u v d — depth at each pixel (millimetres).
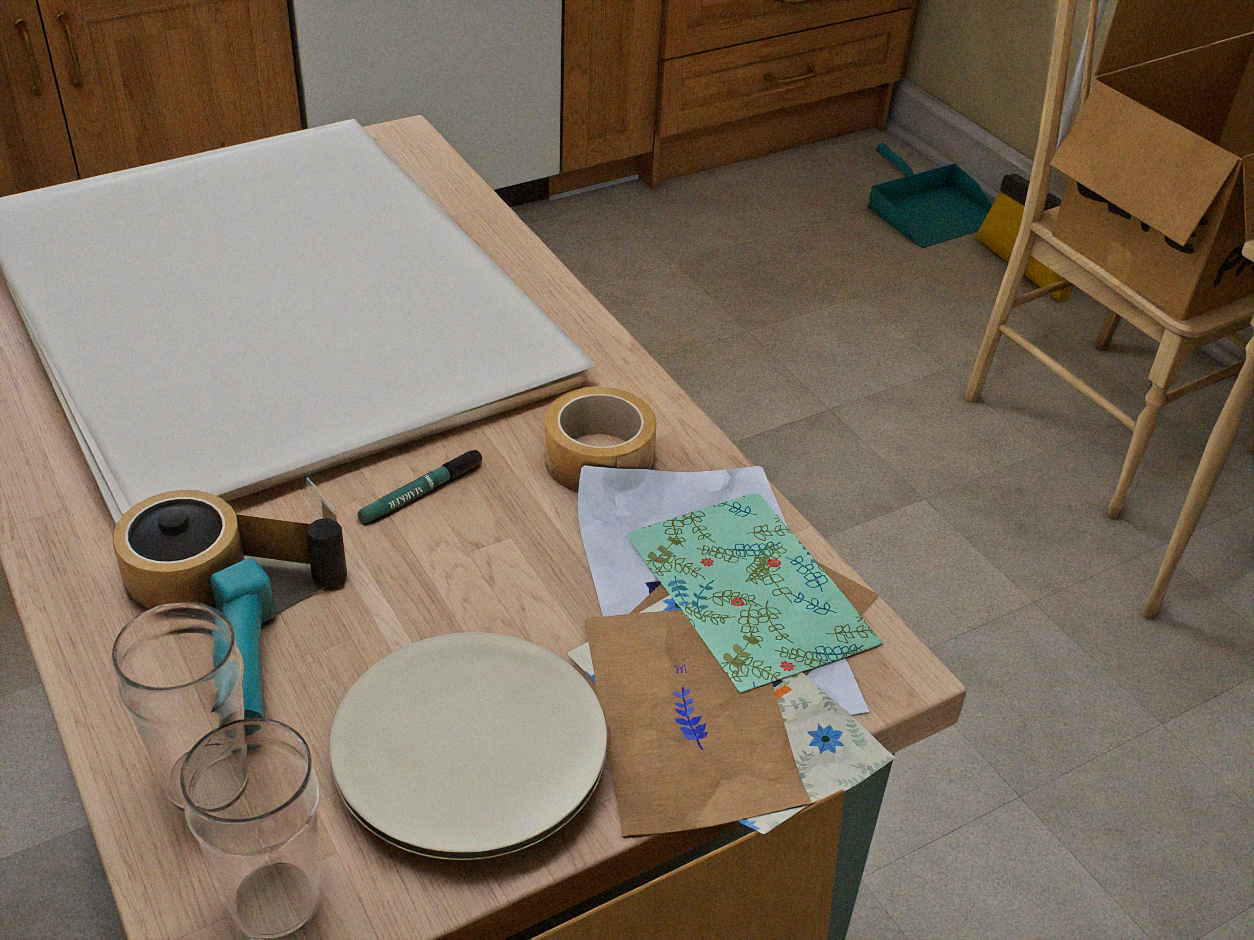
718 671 1140
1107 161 2352
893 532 2615
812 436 2818
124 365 1373
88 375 1358
